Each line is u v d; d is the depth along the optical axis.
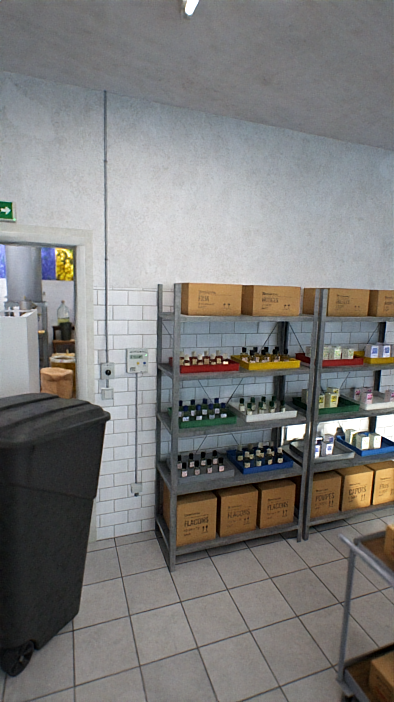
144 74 2.083
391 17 1.605
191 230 2.589
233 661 1.842
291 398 3.087
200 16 1.632
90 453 1.946
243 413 2.549
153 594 2.234
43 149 2.213
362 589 2.319
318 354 2.556
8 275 6.832
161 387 2.687
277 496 2.664
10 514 1.609
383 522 3.016
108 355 2.508
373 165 3.017
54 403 1.970
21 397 2.055
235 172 2.634
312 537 2.803
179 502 2.432
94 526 2.665
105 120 2.283
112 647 1.896
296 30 1.701
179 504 2.409
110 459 2.638
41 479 1.671
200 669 1.799
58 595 1.906
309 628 2.037
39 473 1.655
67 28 1.732
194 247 2.614
